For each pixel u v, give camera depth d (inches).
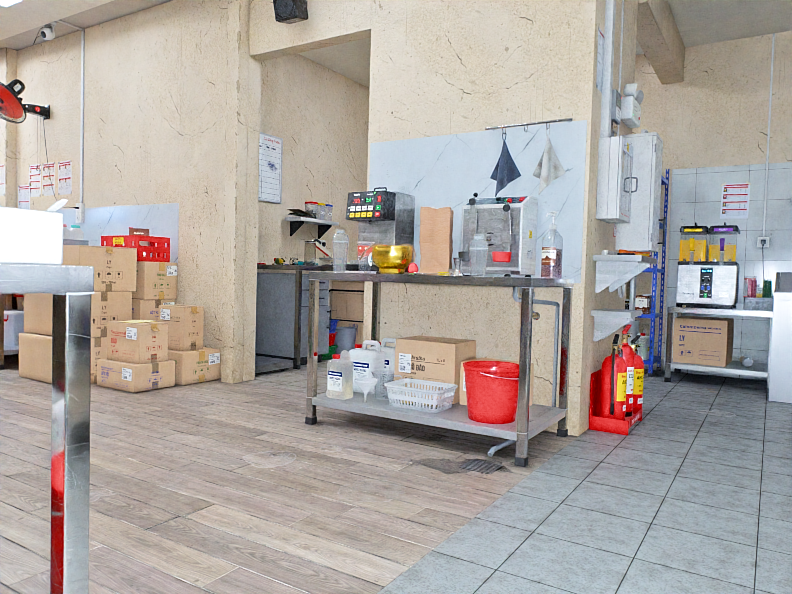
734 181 204.05
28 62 229.29
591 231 124.31
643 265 135.59
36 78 226.55
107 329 160.36
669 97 214.30
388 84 145.23
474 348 131.40
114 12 195.50
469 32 133.94
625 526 78.47
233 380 169.38
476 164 133.39
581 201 121.55
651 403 157.87
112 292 167.12
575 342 122.78
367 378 125.07
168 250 184.52
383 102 146.05
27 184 231.04
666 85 214.75
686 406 155.32
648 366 219.19
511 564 67.21
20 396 145.03
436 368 125.72
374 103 147.42
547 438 120.53
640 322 220.57
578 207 121.88
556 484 93.73
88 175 210.14
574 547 71.91
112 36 201.74
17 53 233.33
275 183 220.12
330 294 251.06
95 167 207.92
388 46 145.06
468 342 128.81
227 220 169.09
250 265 172.97
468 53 134.15
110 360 159.50
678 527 78.63
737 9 181.06
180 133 184.71
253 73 170.74
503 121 130.11
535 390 127.33
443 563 66.99
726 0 175.50
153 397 148.11
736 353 204.54
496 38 130.65
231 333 168.96
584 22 120.83
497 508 83.34
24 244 33.01
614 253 134.13
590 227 123.50
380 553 68.97
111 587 60.06
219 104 175.62
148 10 191.74
